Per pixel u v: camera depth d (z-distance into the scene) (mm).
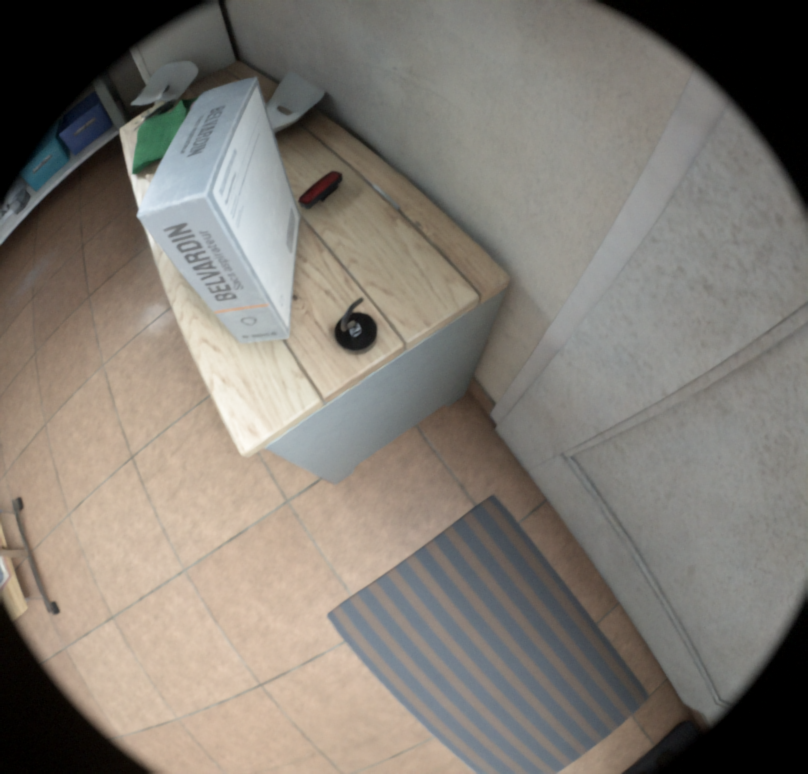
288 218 436
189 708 687
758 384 228
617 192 264
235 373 434
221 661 736
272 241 377
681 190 194
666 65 137
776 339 186
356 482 862
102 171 1273
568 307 425
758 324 193
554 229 367
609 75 183
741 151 129
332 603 786
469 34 248
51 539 805
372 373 456
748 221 158
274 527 835
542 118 272
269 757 653
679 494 406
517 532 819
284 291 425
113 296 1031
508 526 824
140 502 847
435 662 738
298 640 760
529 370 605
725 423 285
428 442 885
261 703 706
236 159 263
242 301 357
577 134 255
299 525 836
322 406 446
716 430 301
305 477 866
